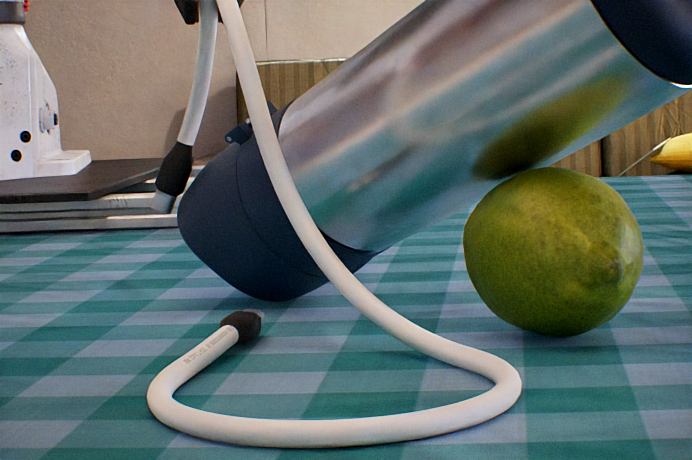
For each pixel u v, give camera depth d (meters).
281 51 4.853
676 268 0.649
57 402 0.440
